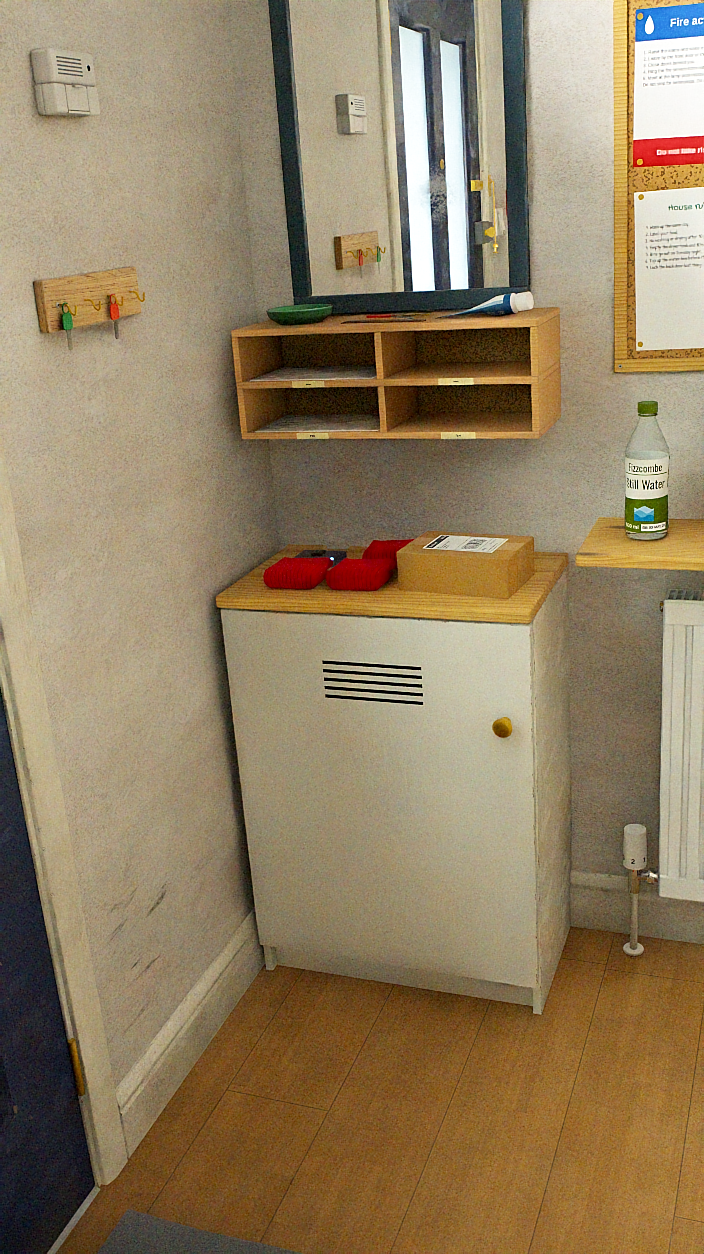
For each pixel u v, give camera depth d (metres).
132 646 1.891
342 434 2.070
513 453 2.173
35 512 1.631
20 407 1.586
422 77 1.990
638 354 2.026
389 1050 2.140
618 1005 2.211
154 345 1.904
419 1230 1.758
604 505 2.148
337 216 2.121
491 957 2.171
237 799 2.286
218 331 2.108
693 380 2.021
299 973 2.375
